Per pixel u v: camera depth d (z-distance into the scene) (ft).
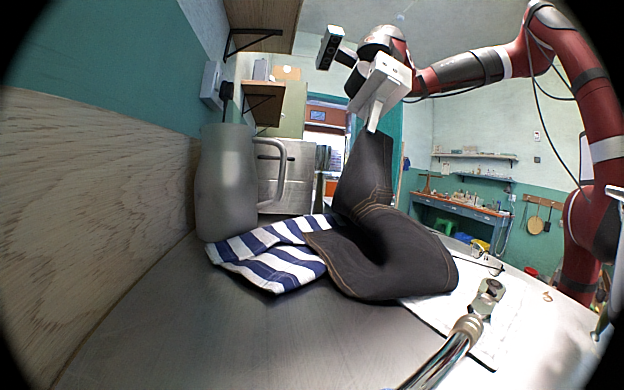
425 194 9.057
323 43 0.784
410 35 5.979
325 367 0.288
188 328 0.331
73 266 0.186
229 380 0.233
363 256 0.708
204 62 0.889
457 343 0.222
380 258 0.663
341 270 0.595
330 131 21.264
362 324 0.411
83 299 0.195
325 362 0.300
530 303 0.320
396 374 0.255
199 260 0.647
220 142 0.744
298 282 0.542
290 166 1.271
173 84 0.633
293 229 0.912
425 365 0.205
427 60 7.596
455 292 0.488
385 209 0.669
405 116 9.275
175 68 0.603
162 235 0.625
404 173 10.025
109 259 0.316
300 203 1.341
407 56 0.882
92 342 0.165
